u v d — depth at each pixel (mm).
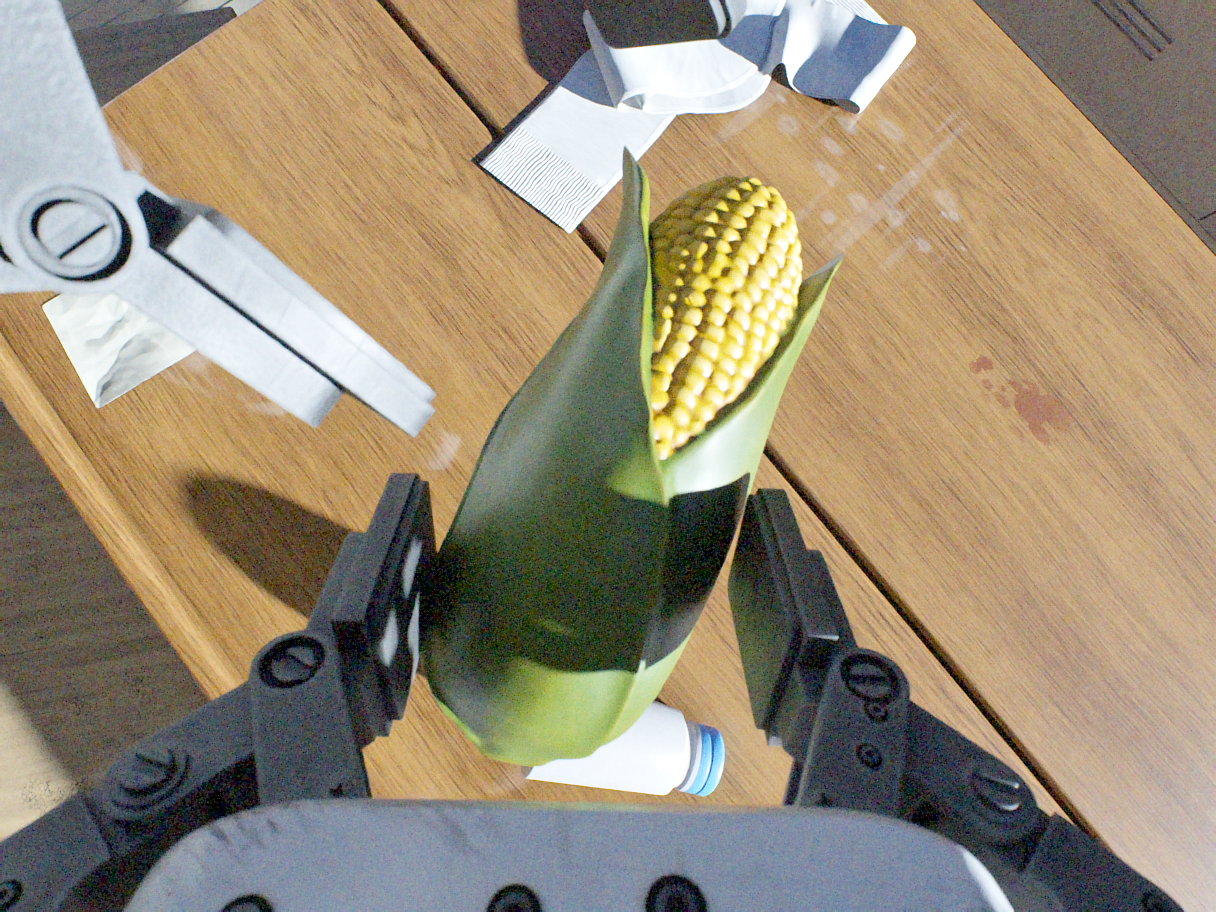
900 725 96
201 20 612
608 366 130
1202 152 1134
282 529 419
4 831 497
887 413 444
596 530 122
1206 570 437
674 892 68
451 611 133
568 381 133
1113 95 1194
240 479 423
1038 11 1204
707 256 136
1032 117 485
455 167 458
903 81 485
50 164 61
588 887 69
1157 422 452
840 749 92
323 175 454
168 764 87
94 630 523
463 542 138
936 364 451
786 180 467
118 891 84
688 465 127
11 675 515
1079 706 419
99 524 396
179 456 423
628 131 465
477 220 453
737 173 466
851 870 72
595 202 456
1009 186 475
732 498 136
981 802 92
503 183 457
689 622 137
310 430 429
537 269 449
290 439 427
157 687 519
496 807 77
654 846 73
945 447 442
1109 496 442
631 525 122
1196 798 414
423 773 401
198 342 80
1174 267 472
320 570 416
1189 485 446
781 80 480
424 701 407
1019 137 482
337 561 122
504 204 455
